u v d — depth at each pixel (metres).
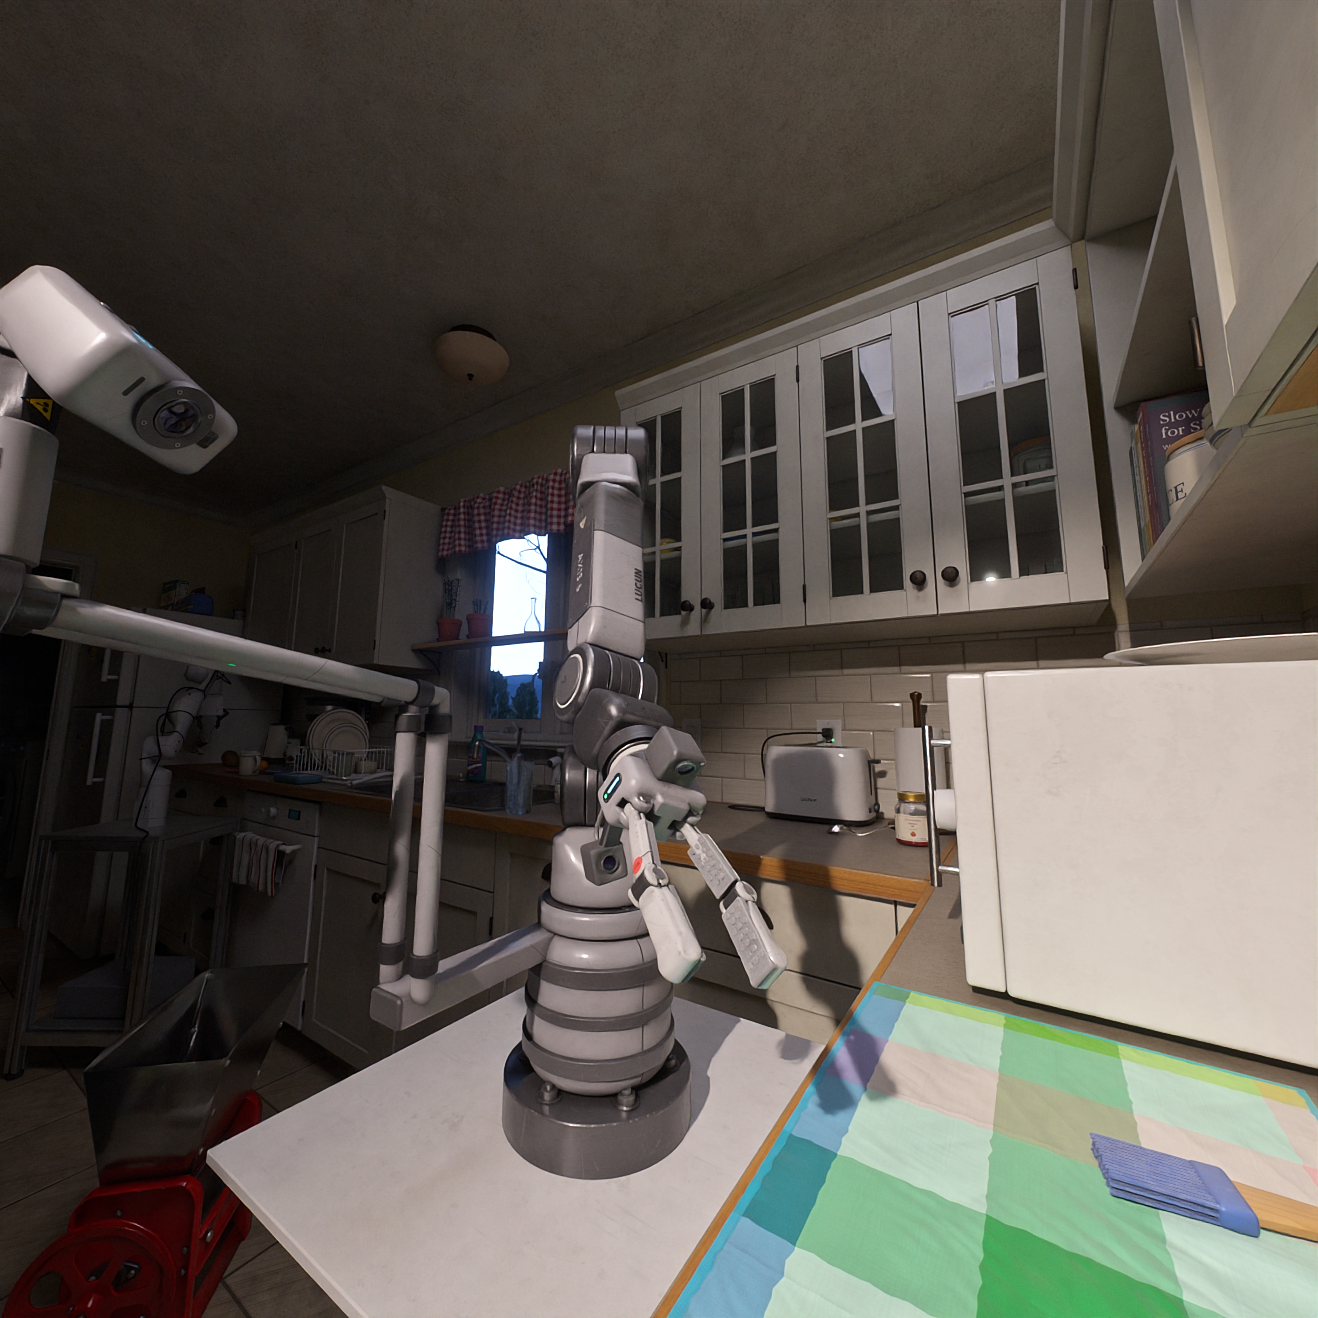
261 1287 1.173
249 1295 1.157
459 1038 0.750
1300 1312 0.243
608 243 1.724
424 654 2.614
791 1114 0.364
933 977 0.566
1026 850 0.505
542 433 2.505
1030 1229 0.282
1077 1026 0.476
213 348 2.237
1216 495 0.584
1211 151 0.441
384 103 1.340
